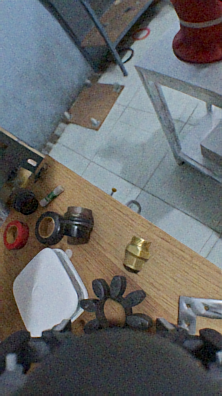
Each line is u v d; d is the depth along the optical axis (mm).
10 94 1423
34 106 1599
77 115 1717
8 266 387
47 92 1614
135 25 1763
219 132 833
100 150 1484
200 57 460
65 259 311
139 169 1268
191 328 205
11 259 388
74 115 1738
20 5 1131
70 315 255
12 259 386
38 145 1801
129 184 1272
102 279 270
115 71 1679
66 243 331
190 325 206
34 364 291
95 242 304
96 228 310
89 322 245
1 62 1268
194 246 978
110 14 1486
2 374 83
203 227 983
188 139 1004
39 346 124
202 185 1046
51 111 1726
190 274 227
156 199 1152
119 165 1356
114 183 1333
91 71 1792
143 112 1389
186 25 420
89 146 1555
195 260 229
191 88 481
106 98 1598
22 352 119
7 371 87
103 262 287
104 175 1395
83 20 1485
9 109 1473
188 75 474
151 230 266
